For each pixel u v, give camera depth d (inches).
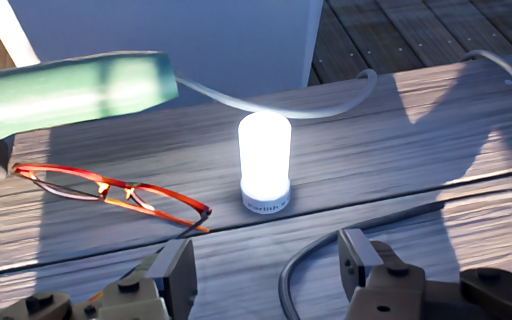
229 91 41.76
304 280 12.28
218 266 12.56
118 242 13.04
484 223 13.26
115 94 12.33
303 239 13.02
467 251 12.73
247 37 36.18
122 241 13.06
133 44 38.67
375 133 15.38
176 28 36.50
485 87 16.65
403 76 17.06
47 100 12.06
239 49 37.35
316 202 13.75
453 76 17.02
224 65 39.11
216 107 16.23
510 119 15.68
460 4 60.35
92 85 12.14
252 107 12.88
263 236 13.09
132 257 12.76
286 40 35.84
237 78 40.19
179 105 44.54
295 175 14.37
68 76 12.08
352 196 13.87
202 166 14.64
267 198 12.77
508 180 14.16
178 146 15.16
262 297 12.01
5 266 12.64
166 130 15.60
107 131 15.61
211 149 15.06
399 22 58.04
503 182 14.12
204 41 37.20
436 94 16.46
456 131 15.38
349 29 57.32
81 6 36.03
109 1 35.22
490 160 14.62
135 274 5.41
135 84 12.36
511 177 14.23
